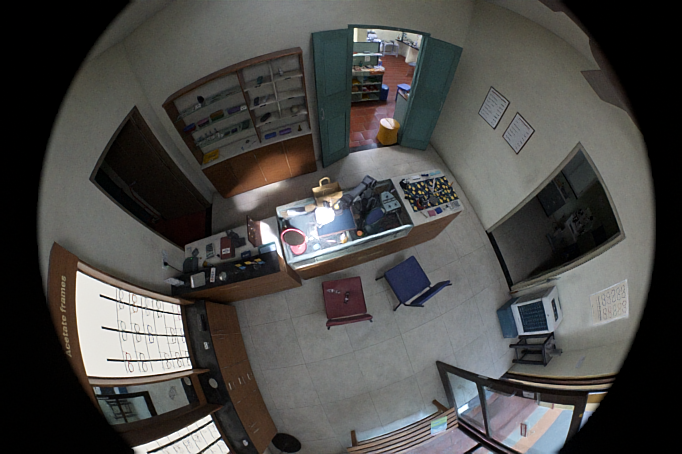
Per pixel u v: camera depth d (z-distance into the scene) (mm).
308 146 2533
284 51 1399
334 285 1944
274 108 2093
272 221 1881
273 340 2031
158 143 1455
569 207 2374
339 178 3065
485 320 2113
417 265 2044
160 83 1028
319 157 3177
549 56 594
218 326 1559
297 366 1903
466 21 1241
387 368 1913
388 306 2261
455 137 2786
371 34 5099
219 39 1022
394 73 5164
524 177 1722
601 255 676
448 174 3196
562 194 2343
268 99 1848
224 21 864
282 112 2118
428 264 2495
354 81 3617
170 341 1007
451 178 3159
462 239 2657
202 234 2598
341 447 1344
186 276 1357
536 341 1585
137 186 1731
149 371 587
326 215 1265
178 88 1234
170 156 1733
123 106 690
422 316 2197
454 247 2602
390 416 1590
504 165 2003
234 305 2184
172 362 893
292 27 1231
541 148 1326
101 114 419
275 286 1966
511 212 2123
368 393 1762
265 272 1427
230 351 1552
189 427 546
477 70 1705
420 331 2112
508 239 2663
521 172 1749
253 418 1176
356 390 1783
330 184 1694
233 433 862
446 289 2341
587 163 1593
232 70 1273
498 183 2210
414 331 2115
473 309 2199
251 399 1383
